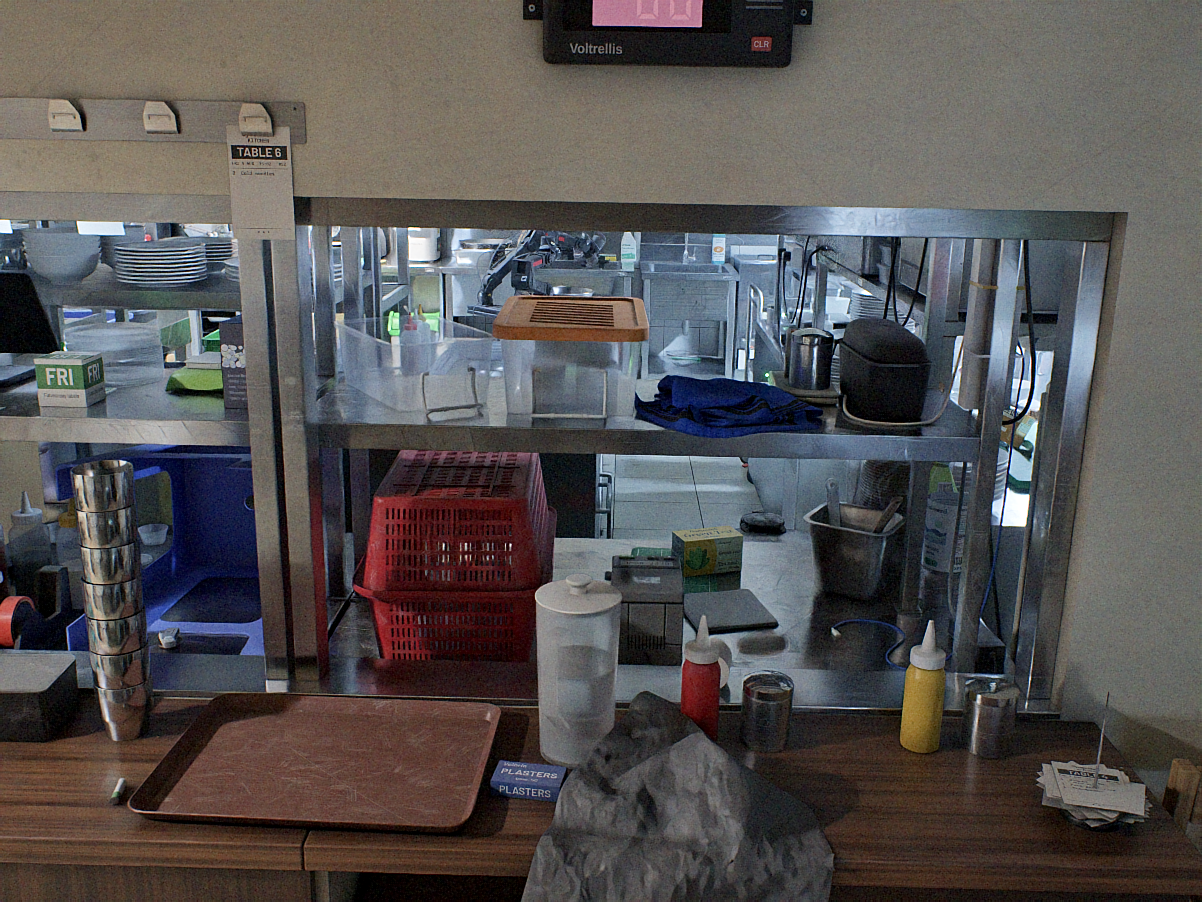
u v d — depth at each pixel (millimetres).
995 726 1513
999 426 1697
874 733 1586
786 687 1517
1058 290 2419
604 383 1759
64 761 1478
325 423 1718
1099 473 1537
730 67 1412
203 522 2299
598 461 3696
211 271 3635
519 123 1435
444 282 7368
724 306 7280
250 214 1468
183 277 3261
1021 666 1694
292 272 1528
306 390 1581
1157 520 1553
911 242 2658
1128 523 1555
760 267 7417
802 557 2429
